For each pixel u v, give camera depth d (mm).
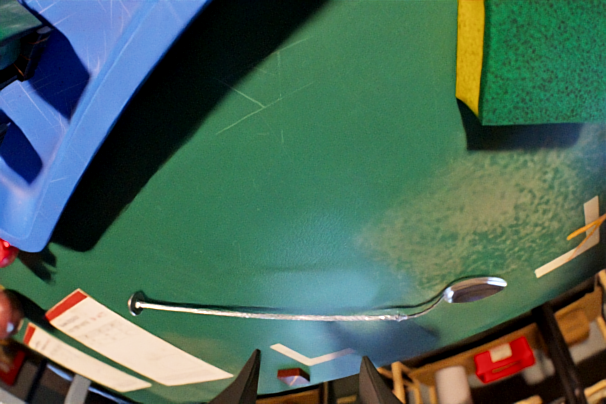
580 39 73
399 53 116
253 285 221
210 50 120
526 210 164
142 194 172
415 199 164
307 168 155
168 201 174
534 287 215
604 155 134
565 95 87
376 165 152
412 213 170
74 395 514
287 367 322
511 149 139
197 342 295
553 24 73
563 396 417
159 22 86
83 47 115
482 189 157
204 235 190
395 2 104
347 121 138
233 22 112
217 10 109
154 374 381
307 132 143
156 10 84
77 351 371
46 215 146
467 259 194
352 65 121
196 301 242
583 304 1264
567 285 215
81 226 194
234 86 130
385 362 305
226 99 134
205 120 141
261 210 174
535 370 1563
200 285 226
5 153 154
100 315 277
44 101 132
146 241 198
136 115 140
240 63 123
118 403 3865
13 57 96
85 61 120
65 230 198
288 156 151
